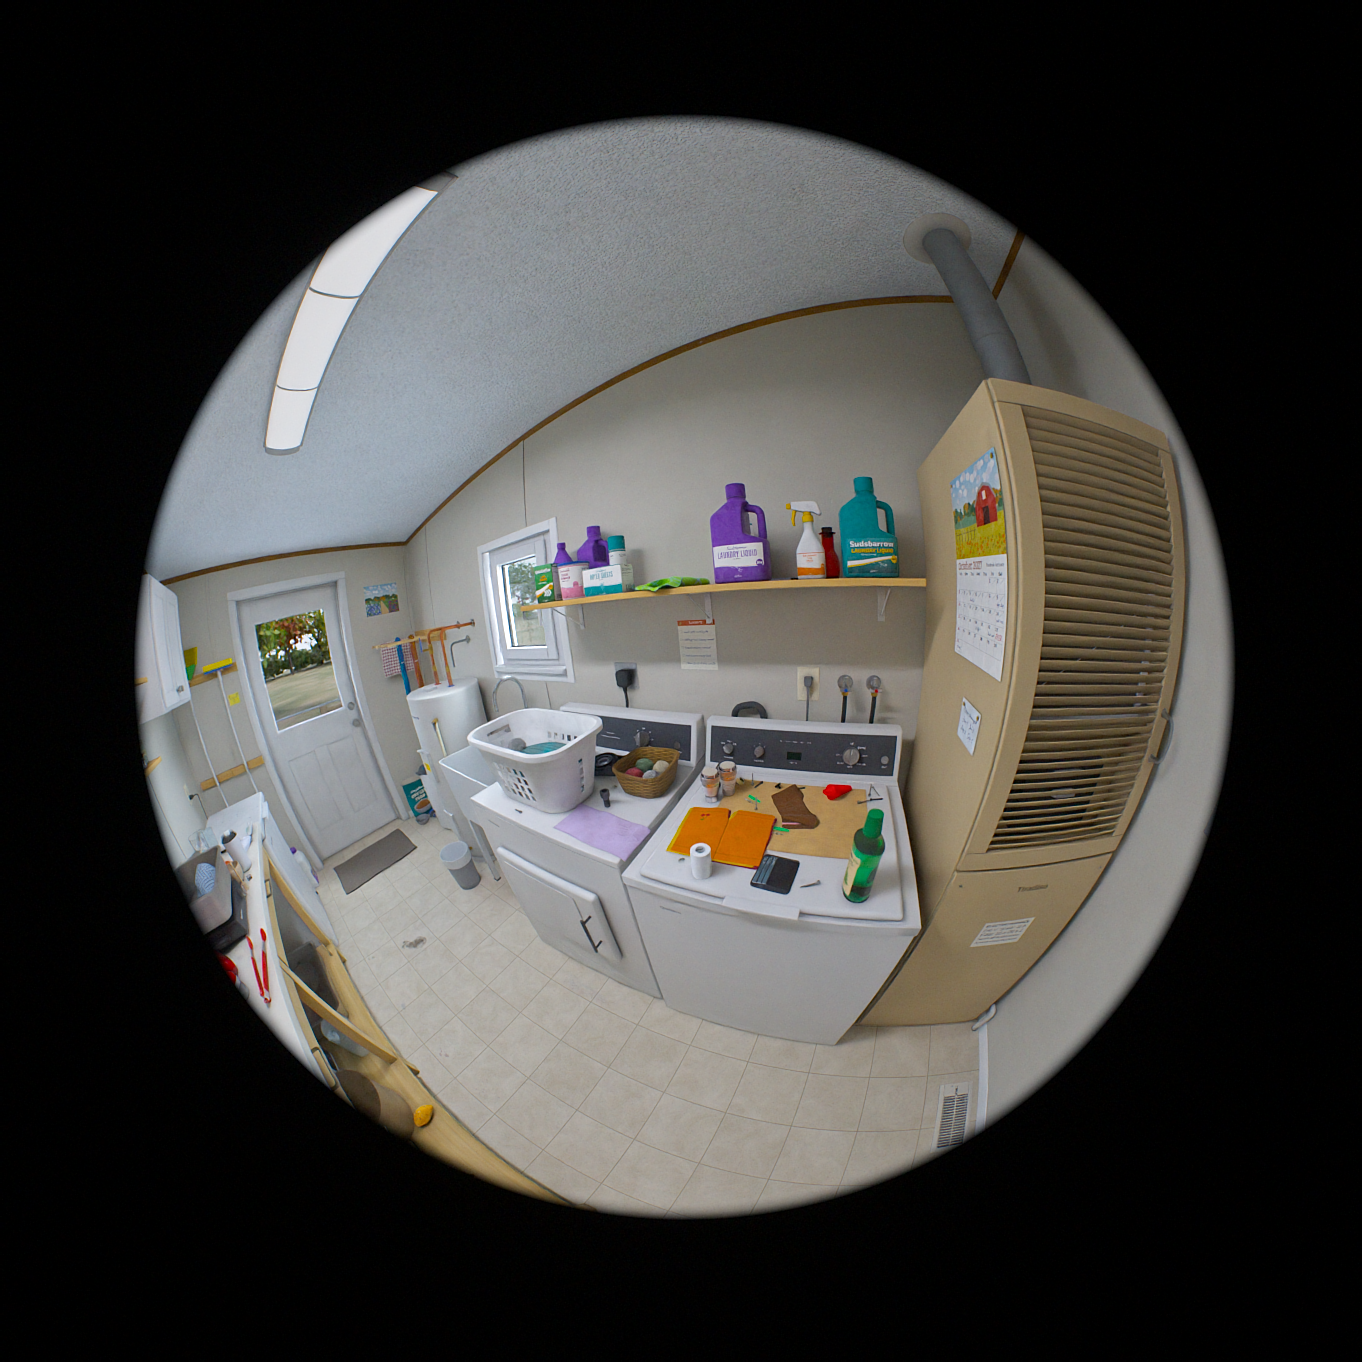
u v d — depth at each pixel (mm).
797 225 364
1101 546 253
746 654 1213
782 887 599
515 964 1086
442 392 824
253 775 945
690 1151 310
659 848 769
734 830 798
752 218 357
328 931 771
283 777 1210
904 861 616
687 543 1197
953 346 584
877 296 613
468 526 1694
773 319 807
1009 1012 372
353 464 924
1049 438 251
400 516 1672
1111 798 337
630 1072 636
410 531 1971
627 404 1134
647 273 566
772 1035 739
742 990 696
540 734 1230
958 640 627
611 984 1043
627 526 1276
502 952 1140
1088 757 368
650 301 698
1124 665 260
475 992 881
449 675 1705
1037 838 449
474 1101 365
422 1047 510
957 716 626
